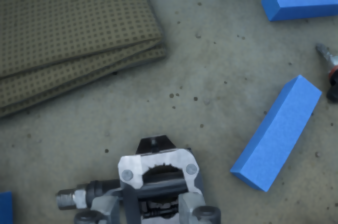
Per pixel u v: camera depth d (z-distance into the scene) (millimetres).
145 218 146
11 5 173
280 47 220
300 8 213
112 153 170
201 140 183
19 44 162
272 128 168
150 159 148
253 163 158
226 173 178
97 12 178
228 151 183
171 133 181
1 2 172
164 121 183
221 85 199
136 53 180
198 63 202
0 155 156
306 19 236
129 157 149
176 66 198
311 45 227
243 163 161
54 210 151
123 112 181
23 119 167
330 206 180
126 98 184
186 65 200
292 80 194
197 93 194
